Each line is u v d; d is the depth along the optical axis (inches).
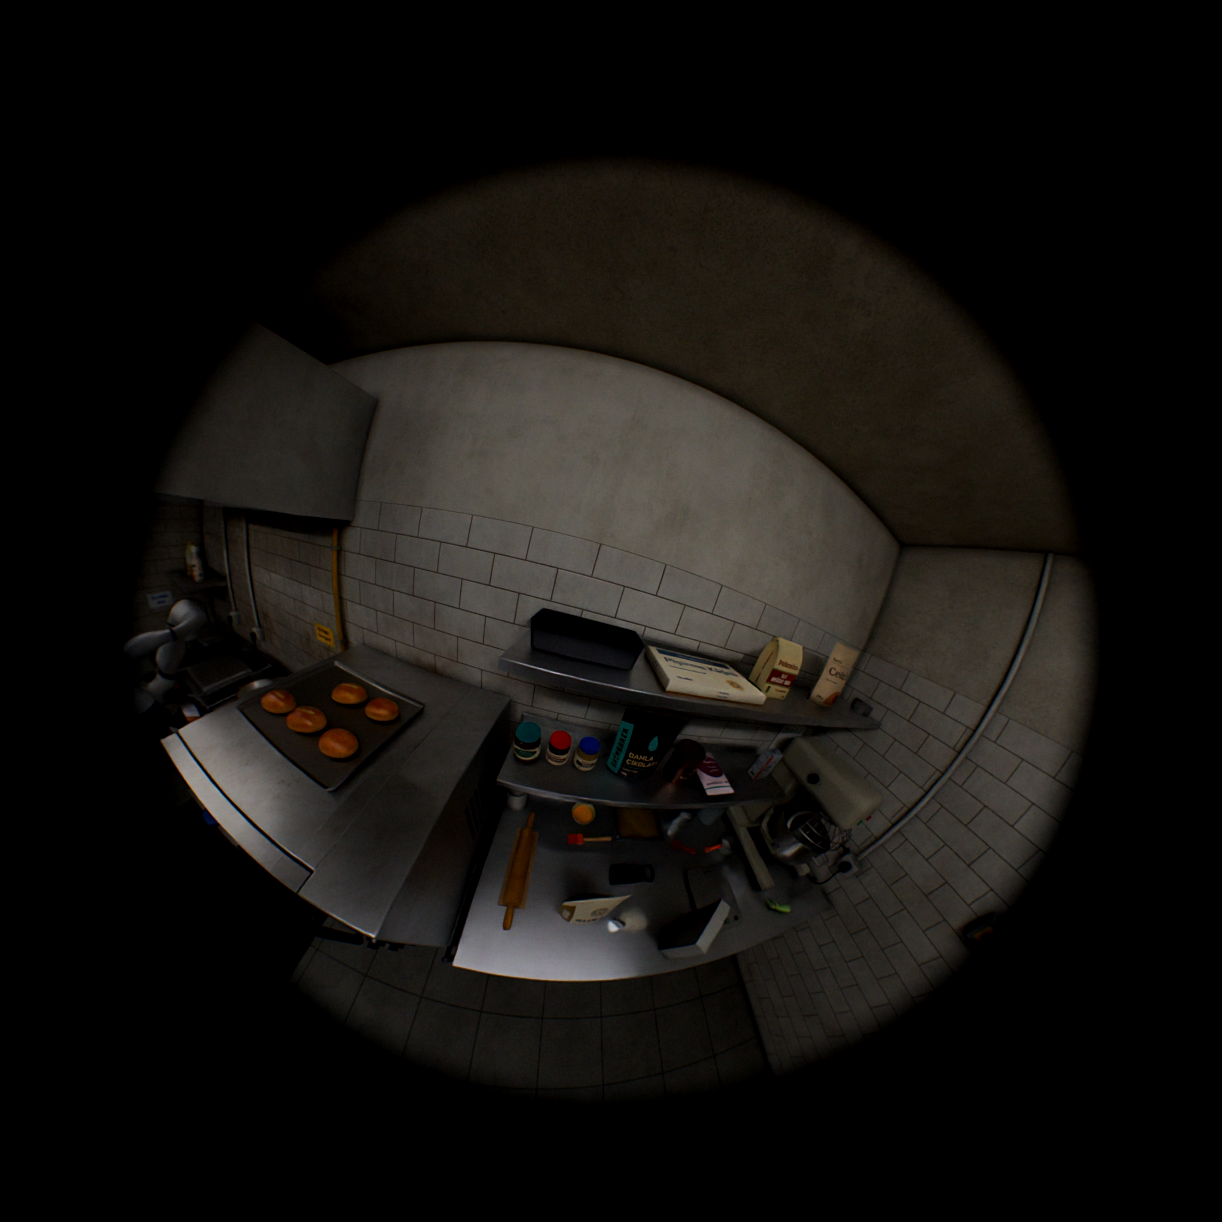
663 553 22.97
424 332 9.90
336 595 20.23
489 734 20.88
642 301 8.35
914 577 20.86
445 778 13.90
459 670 26.02
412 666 24.91
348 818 7.20
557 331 12.28
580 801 20.14
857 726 20.92
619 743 23.19
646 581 23.86
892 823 14.73
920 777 13.98
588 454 19.19
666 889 20.83
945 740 12.45
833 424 13.14
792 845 20.96
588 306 9.34
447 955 9.41
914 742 16.67
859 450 13.94
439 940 7.70
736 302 6.46
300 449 8.21
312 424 8.04
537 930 13.26
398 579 21.59
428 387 14.18
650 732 22.58
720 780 24.52
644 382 16.50
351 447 13.58
